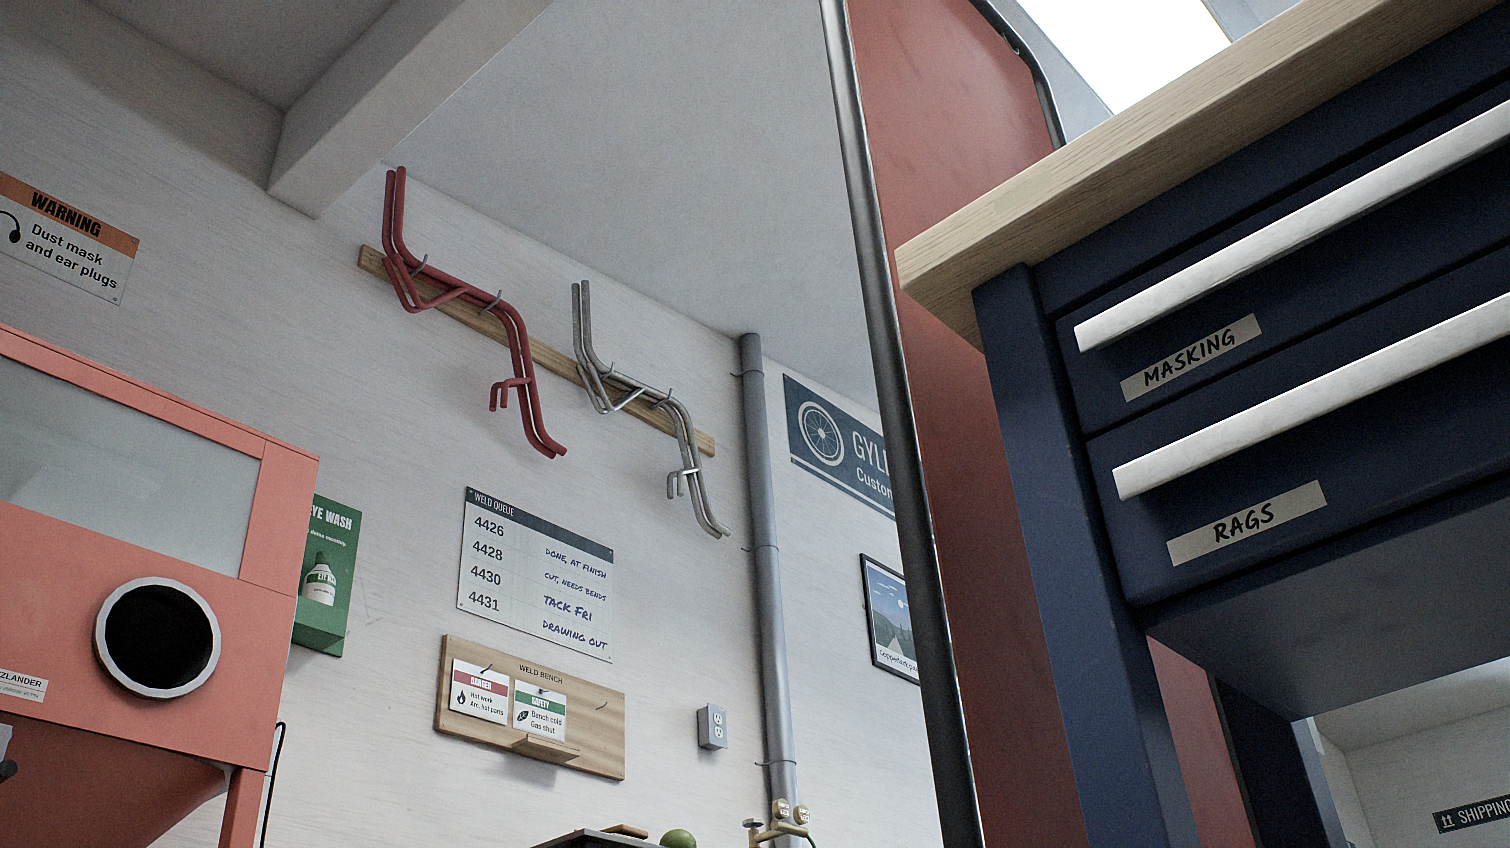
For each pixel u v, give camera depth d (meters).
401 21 2.782
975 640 0.904
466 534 2.994
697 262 3.941
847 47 1.211
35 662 1.582
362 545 2.745
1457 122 0.759
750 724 3.522
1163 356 0.838
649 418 3.750
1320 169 0.812
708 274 4.005
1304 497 0.730
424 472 2.981
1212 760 1.171
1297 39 0.799
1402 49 0.795
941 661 0.835
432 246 3.355
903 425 0.947
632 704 3.188
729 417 4.132
